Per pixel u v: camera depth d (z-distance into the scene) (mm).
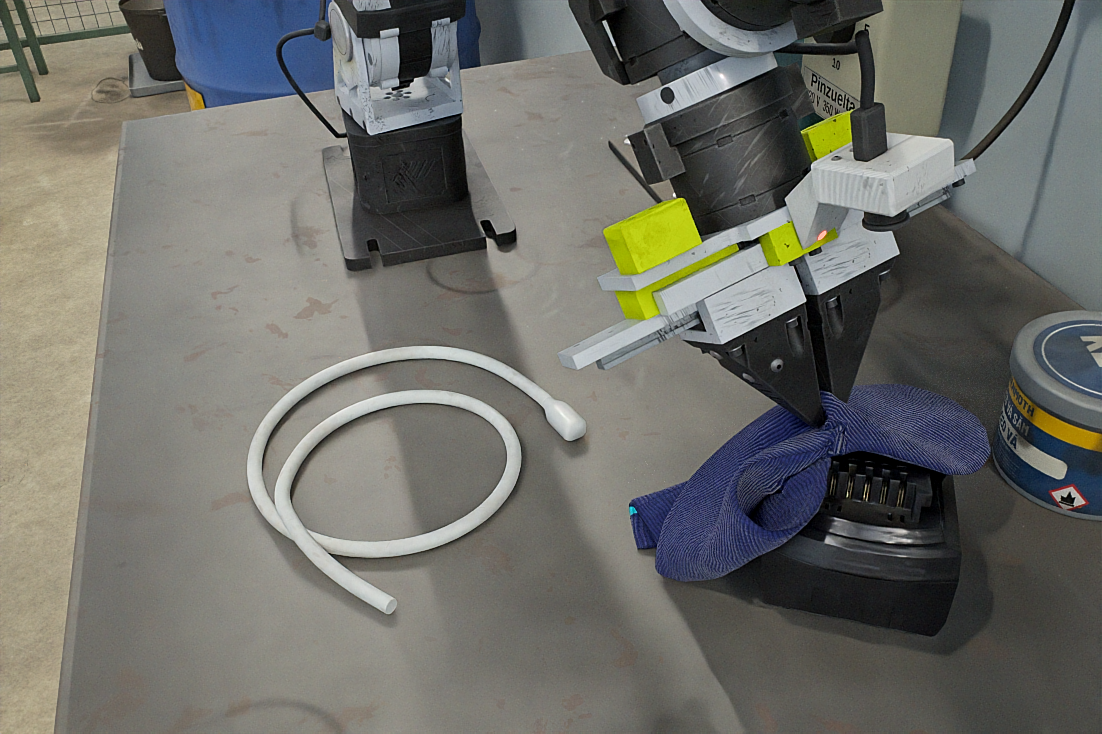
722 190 404
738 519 402
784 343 425
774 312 415
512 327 667
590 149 888
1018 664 436
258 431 579
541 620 469
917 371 607
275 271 743
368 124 739
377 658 456
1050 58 621
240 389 627
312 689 444
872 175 348
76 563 513
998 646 444
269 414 591
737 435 503
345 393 618
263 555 511
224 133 959
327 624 473
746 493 434
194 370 646
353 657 457
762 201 402
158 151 932
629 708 428
